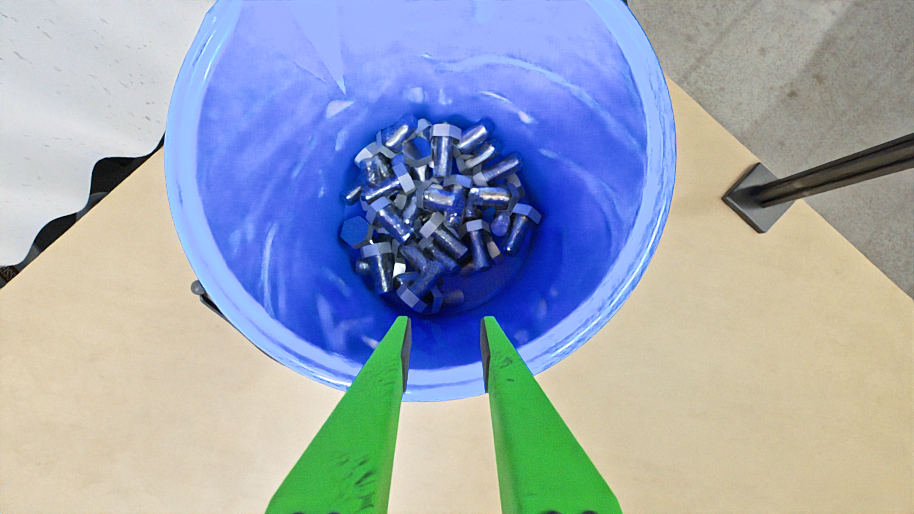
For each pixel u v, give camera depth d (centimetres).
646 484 45.3
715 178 49.2
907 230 135.8
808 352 47.0
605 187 27.5
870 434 46.0
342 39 30.1
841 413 46.2
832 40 143.0
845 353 47.0
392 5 28.9
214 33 22.7
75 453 45.5
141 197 48.7
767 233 48.5
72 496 45.0
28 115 37.3
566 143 33.7
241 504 45.0
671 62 141.9
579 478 9.0
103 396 46.2
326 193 41.6
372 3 28.3
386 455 10.2
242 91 25.7
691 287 47.7
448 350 25.6
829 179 38.9
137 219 48.4
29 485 45.1
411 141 42.5
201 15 41.9
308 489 8.6
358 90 36.4
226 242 22.9
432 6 29.4
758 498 45.2
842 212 136.3
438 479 45.3
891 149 32.6
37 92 35.6
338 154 41.4
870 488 45.4
